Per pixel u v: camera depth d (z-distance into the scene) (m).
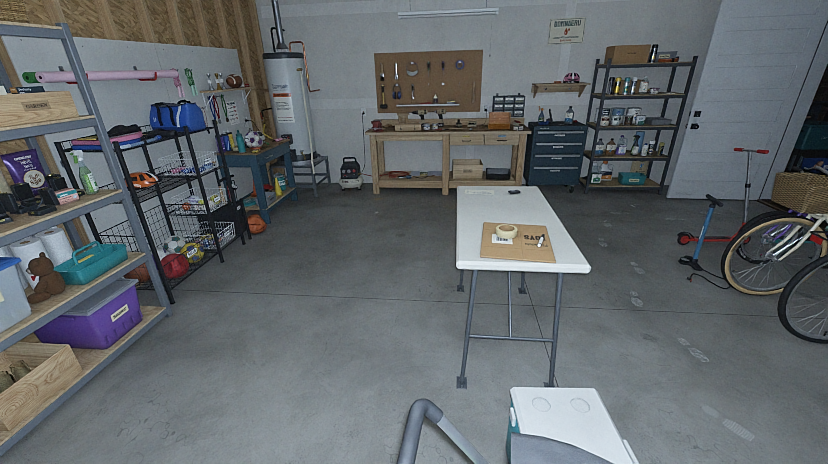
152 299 3.012
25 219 1.902
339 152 5.760
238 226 3.836
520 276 3.183
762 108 4.283
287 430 1.881
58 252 2.213
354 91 5.353
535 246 1.793
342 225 4.331
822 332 2.437
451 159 5.602
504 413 1.937
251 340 2.519
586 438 1.390
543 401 1.554
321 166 5.890
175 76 3.342
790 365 2.184
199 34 3.981
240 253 3.734
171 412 2.000
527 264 1.663
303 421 1.926
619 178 5.142
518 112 5.058
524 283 3.079
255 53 5.105
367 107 5.426
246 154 4.081
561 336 2.471
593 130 5.199
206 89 3.974
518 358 2.297
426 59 5.045
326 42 5.124
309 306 2.863
